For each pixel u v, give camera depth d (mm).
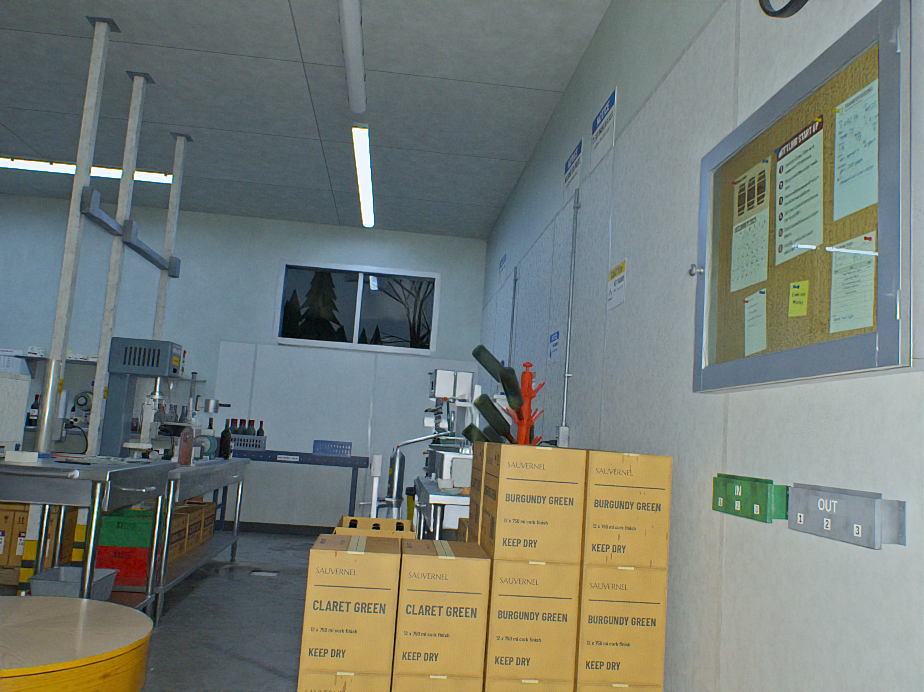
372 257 8095
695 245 2357
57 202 7825
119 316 7764
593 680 2121
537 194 5295
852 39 1467
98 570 3726
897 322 1267
